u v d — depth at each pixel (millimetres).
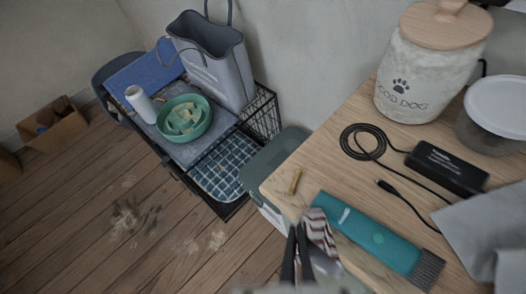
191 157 880
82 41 1785
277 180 435
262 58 931
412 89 382
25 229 1470
